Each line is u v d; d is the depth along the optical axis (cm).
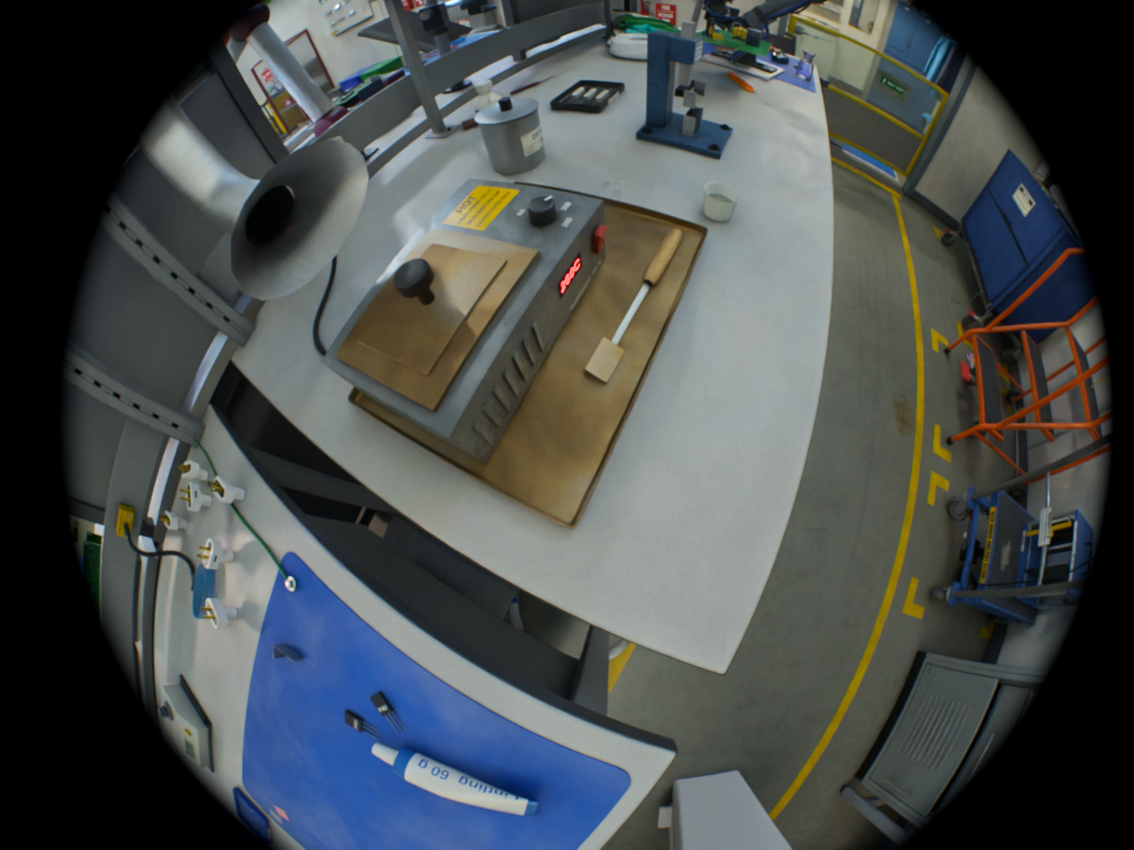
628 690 94.2
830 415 119.0
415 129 55.7
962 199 130.3
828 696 83.9
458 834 16.8
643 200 38.8
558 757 20.4
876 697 79.1
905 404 117.2
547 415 30.1
